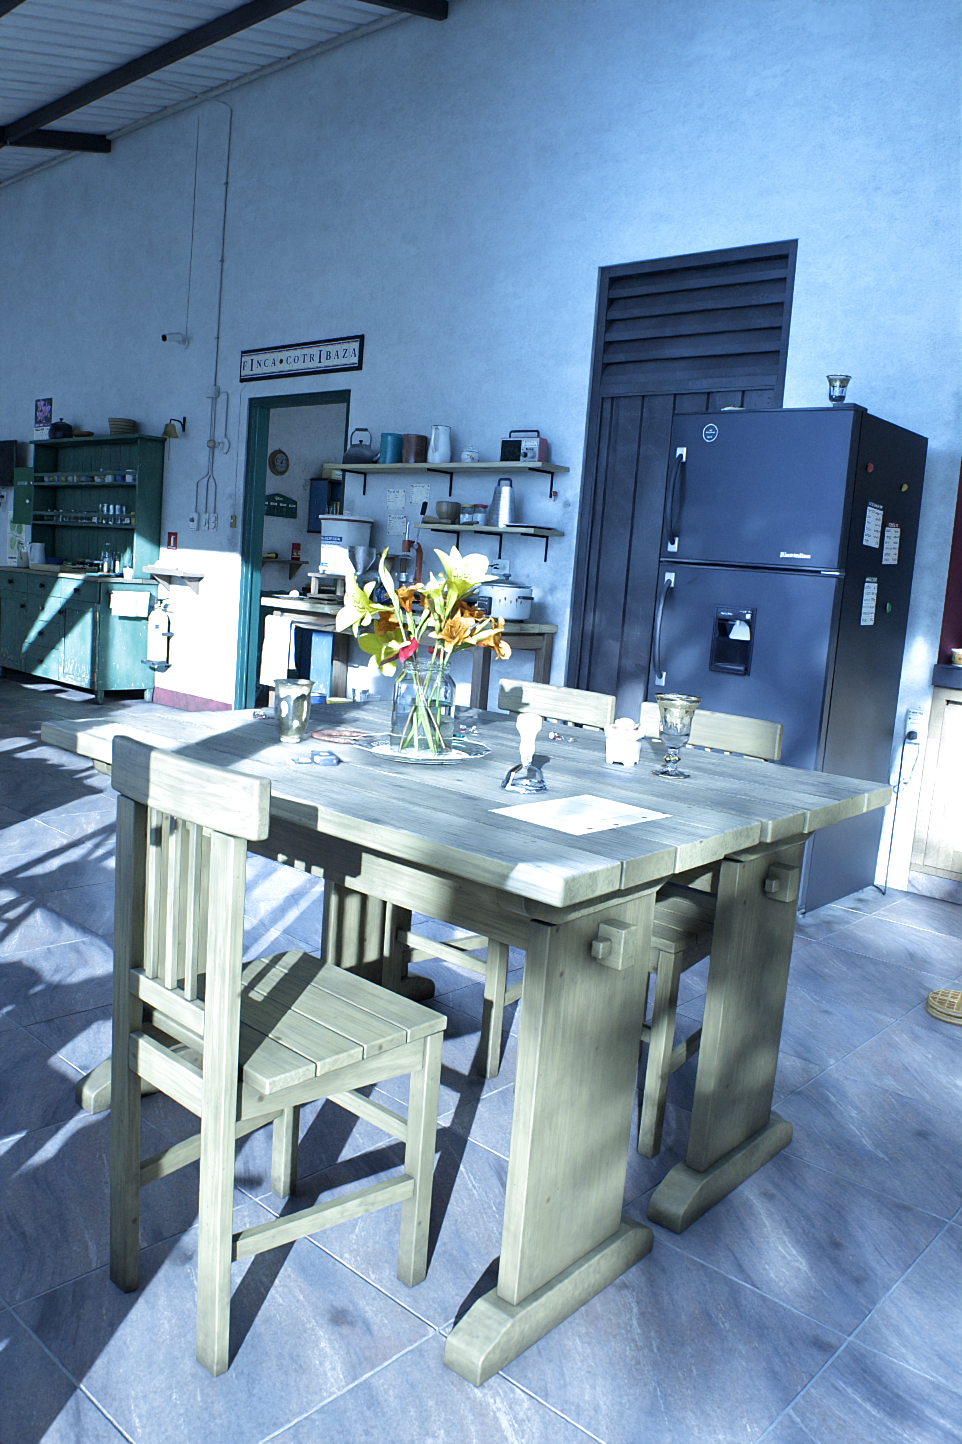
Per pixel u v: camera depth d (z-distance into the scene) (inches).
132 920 60.18
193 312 286.85
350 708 101.73
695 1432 55.82
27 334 350.97
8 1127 80.54
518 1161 60.00
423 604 81.83
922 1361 62.14
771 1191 80.04
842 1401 58.60
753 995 78.47
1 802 179.47
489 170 215.98
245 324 271.82
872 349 166.24
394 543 239.39
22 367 354.15
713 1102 76.04
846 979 126.46
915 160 159.87
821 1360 61.90
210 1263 56.67
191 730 83.50
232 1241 57.63
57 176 334.11
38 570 311.99
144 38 230.44
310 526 330.71
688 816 66.12
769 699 146.19
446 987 115.58
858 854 158.62
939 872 163.06
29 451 352.93
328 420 331.86
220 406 280.40
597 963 61.95
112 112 287.19
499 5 212.01
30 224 347.19
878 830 163.21
